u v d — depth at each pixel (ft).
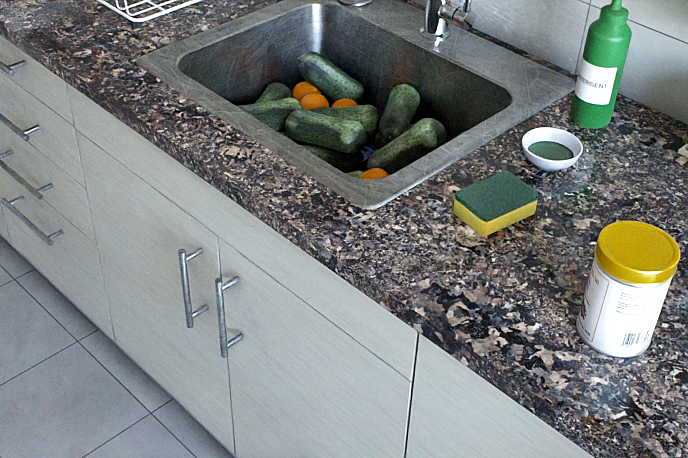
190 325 5.109
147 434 6.572
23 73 5.617
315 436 4.887
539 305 3.530
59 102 5.411
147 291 5.708
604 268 3.148
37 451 6.434
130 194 5.251
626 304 3.168
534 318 3.475
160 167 4.821
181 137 4.348
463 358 3.397
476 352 3.332
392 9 5.425
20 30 5.121
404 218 3.920
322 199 4.007
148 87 4.689
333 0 5.497
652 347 3.375
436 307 3.507
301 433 4.996
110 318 6.429
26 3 5.377
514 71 4.898
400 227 3.873
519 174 4.189
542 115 4.582
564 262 3.727
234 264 4.694
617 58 4.251
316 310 4.305
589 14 4.695
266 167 4.179
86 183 5.658
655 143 4.415
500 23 5.142
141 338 6.151
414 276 3.639
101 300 6.397
